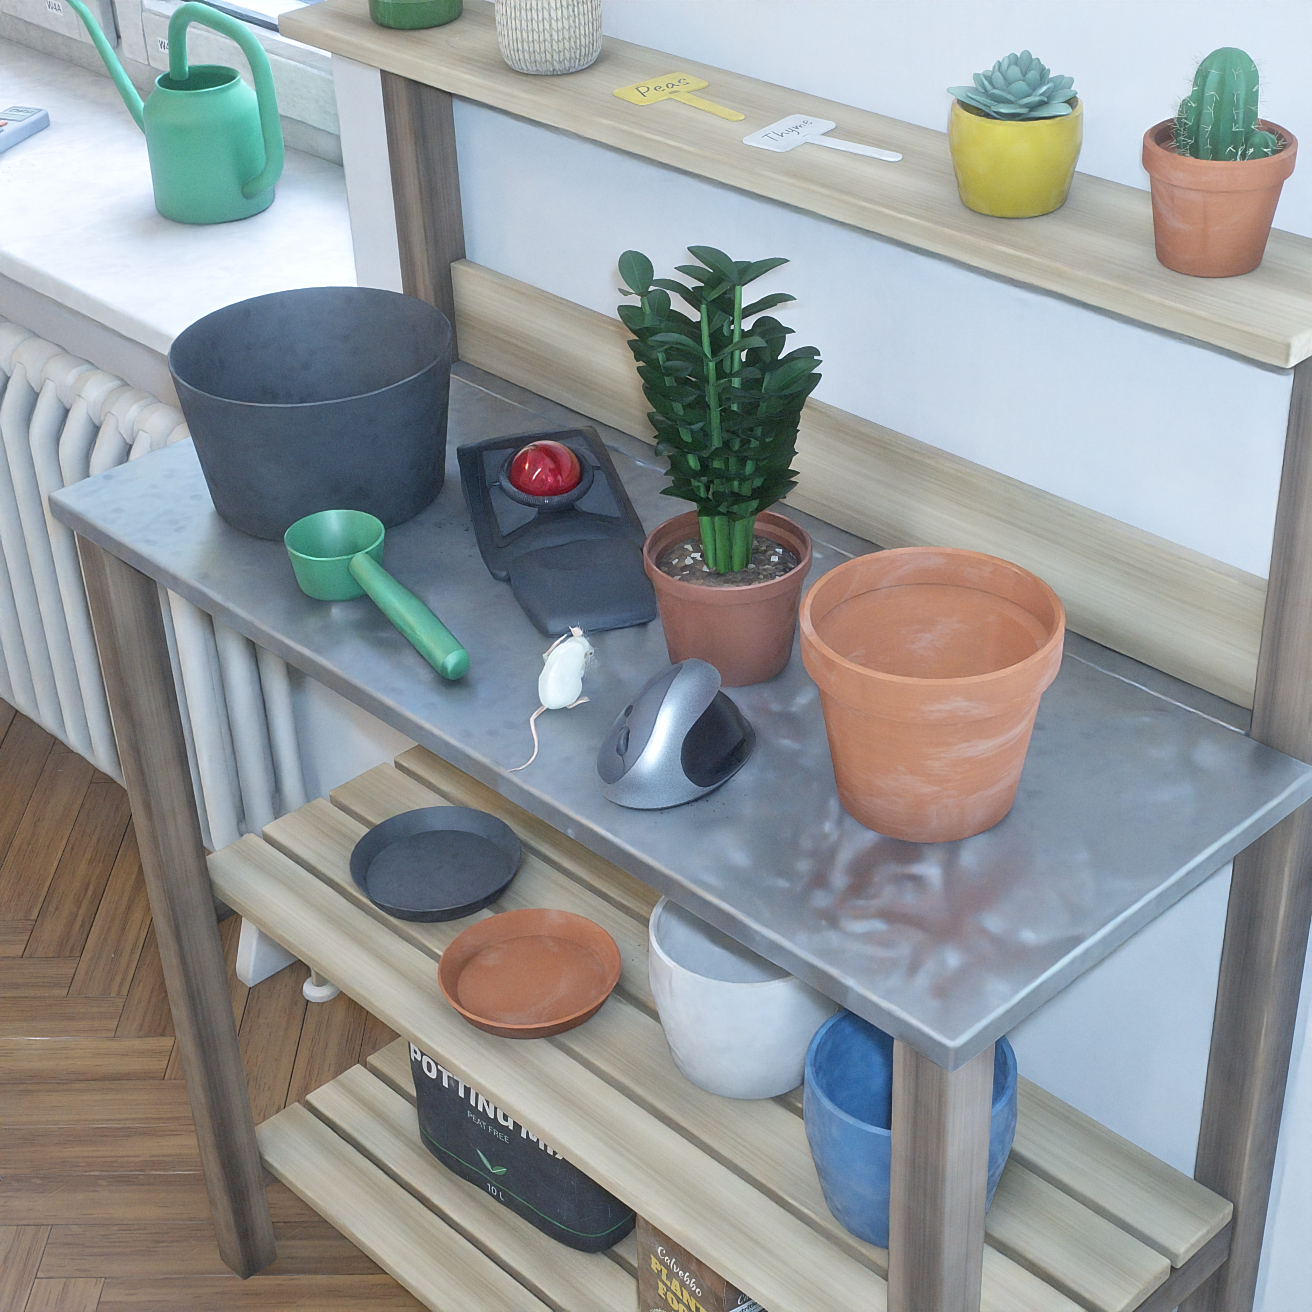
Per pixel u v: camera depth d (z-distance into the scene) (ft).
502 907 6.413
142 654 6.059
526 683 5.027
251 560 5.534
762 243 5.528
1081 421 5.010
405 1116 7.256
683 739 4.571
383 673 5.082
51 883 9.103
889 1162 5.059
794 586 4.861
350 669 5.101
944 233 4.431
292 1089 8.043
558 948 6.220
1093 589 5.022
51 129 8.556
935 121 4.970
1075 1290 5.171
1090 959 4.238
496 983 6.106
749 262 4.753
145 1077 8.124
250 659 8.166
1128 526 4.926
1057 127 4.344
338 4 5.847
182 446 6.067
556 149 5.958
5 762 9.833
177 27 7.517
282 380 5.974
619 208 5.867
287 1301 7.222
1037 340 5.009
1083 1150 5.534
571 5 5.217
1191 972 5.455
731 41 5.329
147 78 8.866
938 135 4.870
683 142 4.890
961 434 5.295
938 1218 4.305
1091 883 4.361
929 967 4.171
